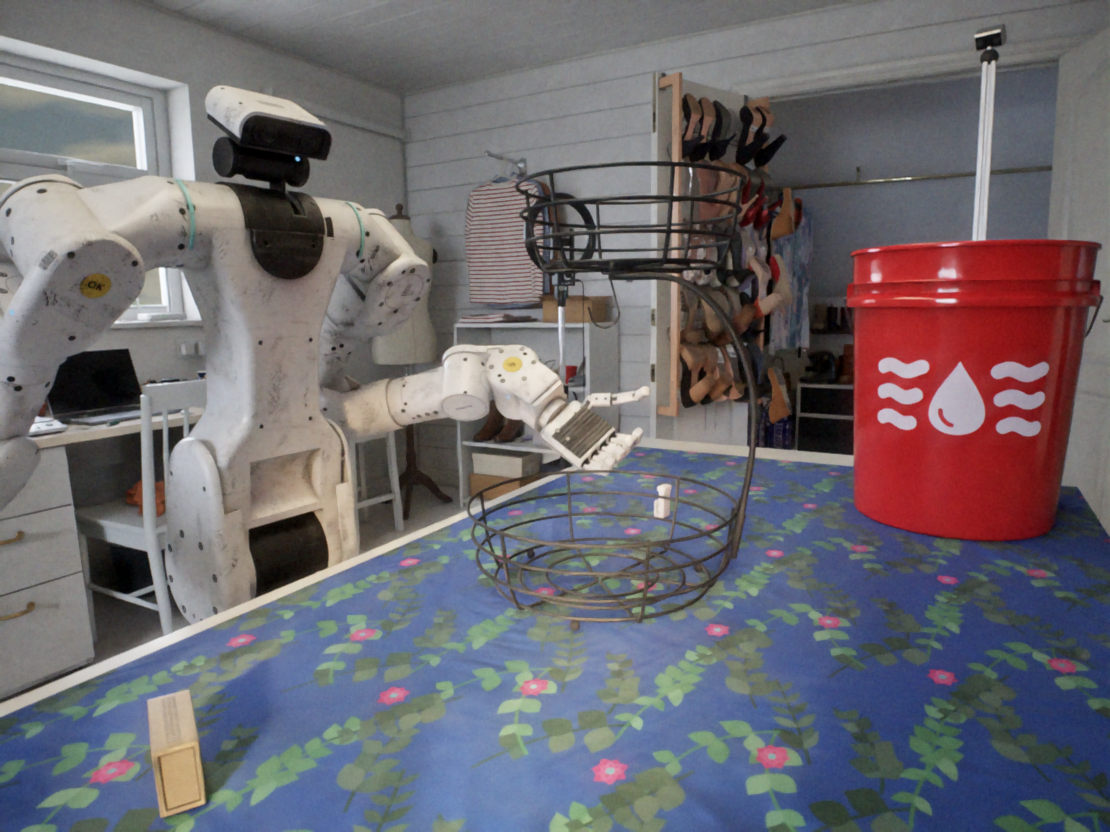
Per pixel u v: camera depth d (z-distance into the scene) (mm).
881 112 3798
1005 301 787
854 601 694
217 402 900
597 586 744
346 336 1107
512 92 3684
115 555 2593
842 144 4049
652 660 586
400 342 3545
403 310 1103
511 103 3696
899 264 857
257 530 928
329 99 3573
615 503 1058
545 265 666
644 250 780
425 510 3765
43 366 742
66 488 1990
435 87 3905
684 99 2661
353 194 3740
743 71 3099
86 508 2228
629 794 422
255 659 593
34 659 1937
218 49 3011
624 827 395
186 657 596
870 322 915
